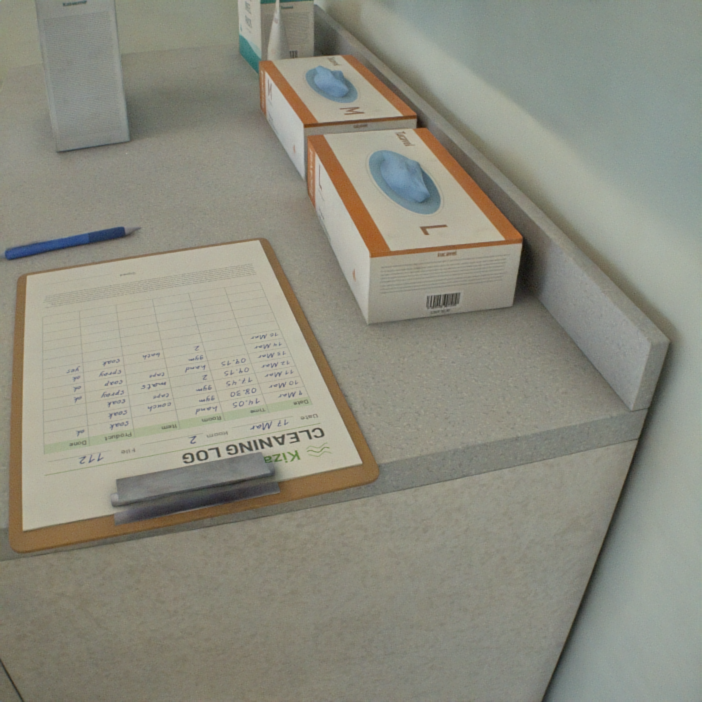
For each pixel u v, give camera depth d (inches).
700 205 18.97
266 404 21.07
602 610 26.83
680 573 21.96
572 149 24.52
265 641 22.97
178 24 63.99
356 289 25.24
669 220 20.33
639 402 21.32
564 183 25.38
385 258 23.19
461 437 20.50
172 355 22.66
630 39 20.43
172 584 20.25
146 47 64.35
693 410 20.54
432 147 29.53
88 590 19.51
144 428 20.15
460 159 30.31
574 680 29.59
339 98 33.81
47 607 19.48
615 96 21.69
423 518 21.51
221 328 23.80
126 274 26.18
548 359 23.31
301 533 20.44
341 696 26.28
